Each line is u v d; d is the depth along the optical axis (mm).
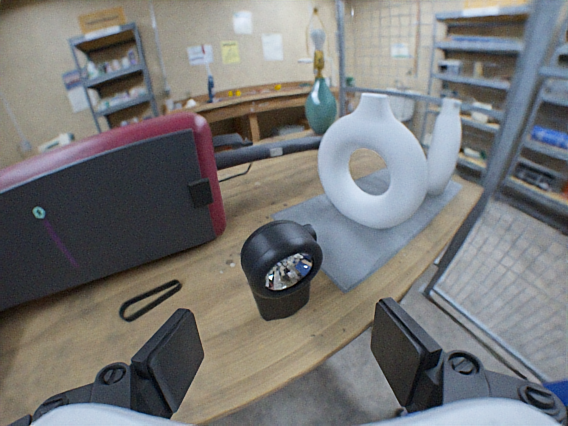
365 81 2828
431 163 343
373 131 254
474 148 1772
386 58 2298
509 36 951
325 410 570
